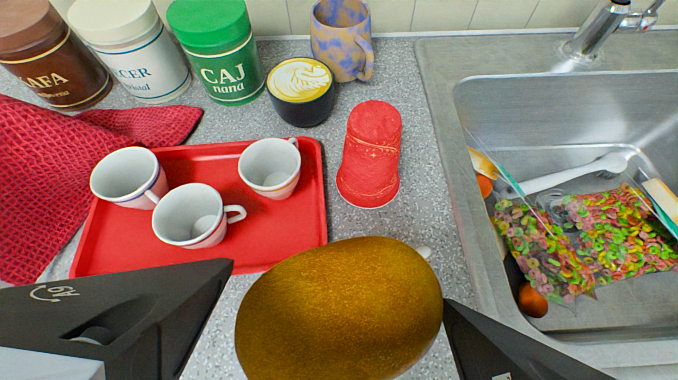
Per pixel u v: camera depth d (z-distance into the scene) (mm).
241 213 308
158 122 387
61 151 304
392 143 273
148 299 66
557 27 514
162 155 374
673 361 277
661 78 481
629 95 508
